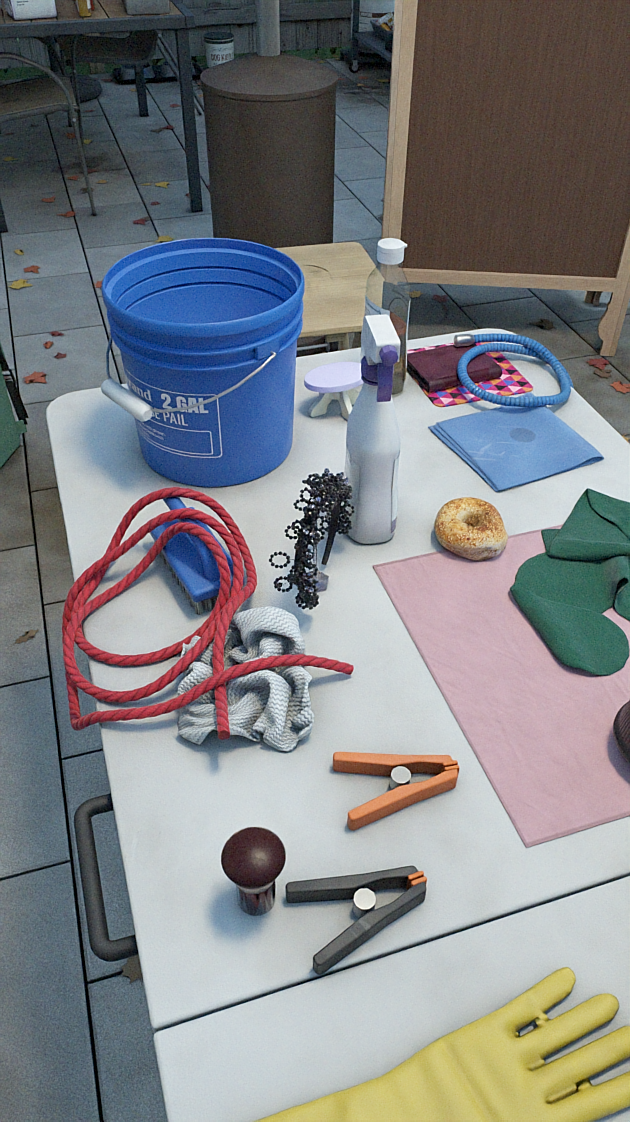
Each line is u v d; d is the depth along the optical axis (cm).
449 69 237.1
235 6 547.5
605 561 101.5
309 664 85.9
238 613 88.9
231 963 67.9
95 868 76.0
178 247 112.8
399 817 77.5
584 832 76.5
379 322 90.0
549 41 230.7
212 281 115.8
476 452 117.4
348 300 168.3
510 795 79.1
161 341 98.1
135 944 71.0
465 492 112.2
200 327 95.5
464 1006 65.7
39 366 279.3
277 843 67.6
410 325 302.1
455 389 130.2
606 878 73.5
